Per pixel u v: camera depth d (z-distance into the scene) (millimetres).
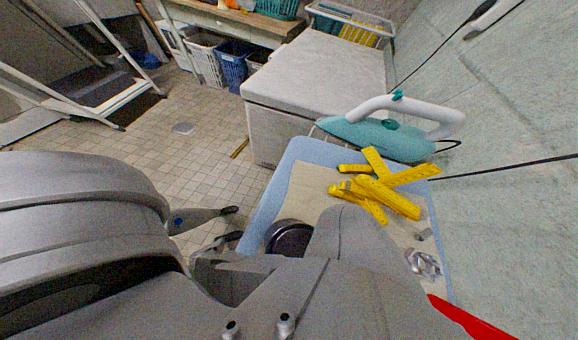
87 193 50
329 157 280
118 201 57
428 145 272
